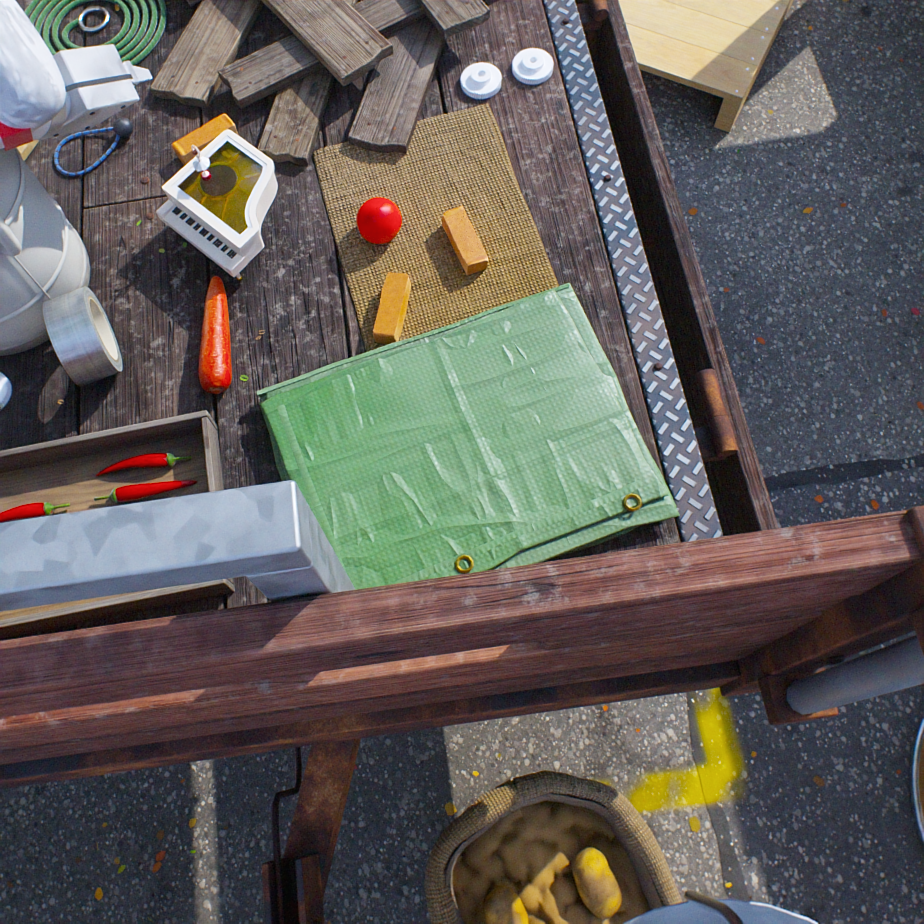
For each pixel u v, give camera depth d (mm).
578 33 1302
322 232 1202
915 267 2022
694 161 2178
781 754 1658
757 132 2196
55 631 1021
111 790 1723
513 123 1248
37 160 1287
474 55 1301
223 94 1308
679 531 1015
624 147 1424
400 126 1234
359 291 1159
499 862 1273
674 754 1672
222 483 1067
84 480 1083
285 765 1716
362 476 1031
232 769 1721
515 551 986
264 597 1018
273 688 731
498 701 955
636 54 2166
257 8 1351
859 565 561
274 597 583
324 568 577
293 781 1704
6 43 844
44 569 498
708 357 1148
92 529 505
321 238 1199
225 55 1313
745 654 909
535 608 566
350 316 1150
